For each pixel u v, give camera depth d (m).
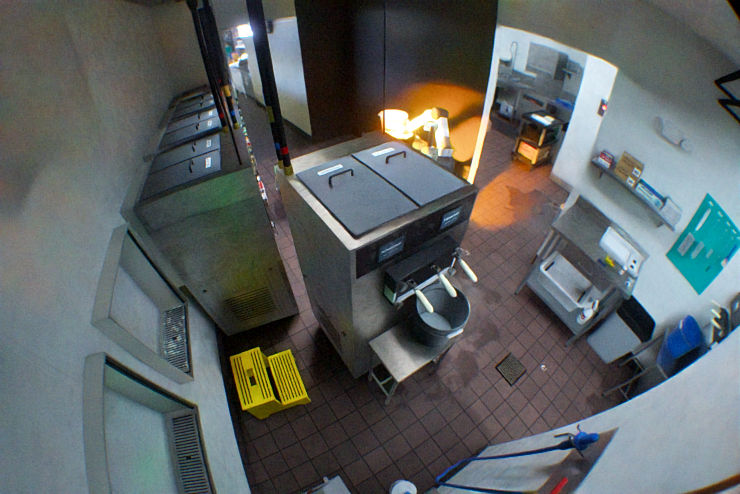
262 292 1.925
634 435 0.339
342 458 1.641
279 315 2.205
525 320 2.159
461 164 2.869
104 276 0.868
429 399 1.856
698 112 0.484
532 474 0.658
